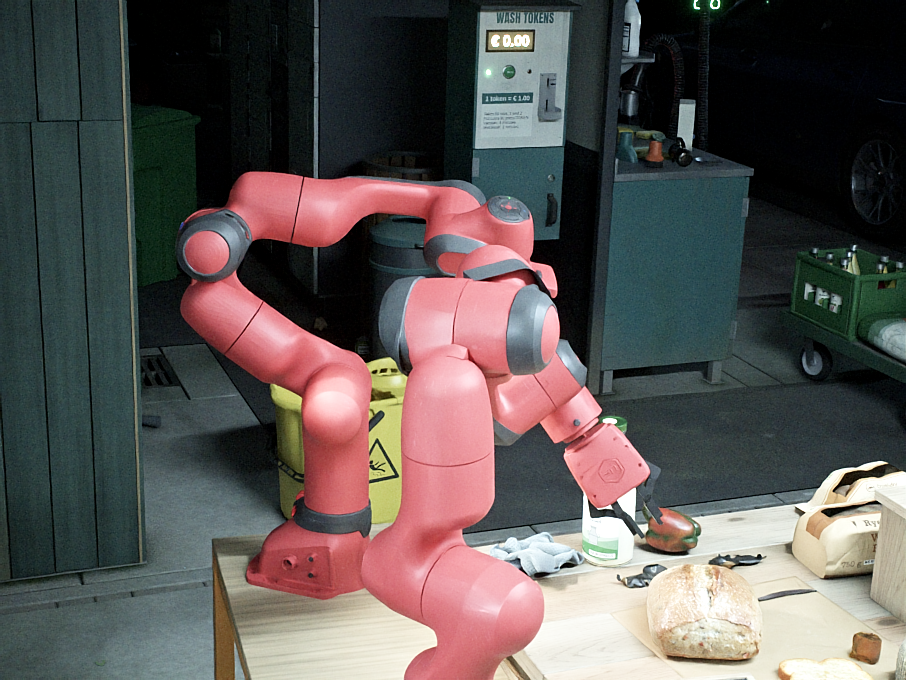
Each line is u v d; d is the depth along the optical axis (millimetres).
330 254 6434
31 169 3754
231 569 2551
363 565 1821
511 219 2330
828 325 5768
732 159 10771
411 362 1724
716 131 9944
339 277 6482
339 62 6186
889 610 2324
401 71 6295
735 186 5639
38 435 3973
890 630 2269
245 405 5468
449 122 5471
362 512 2469
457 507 1692
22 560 4065
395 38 6241
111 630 3818
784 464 5089
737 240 5718
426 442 1667
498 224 2329
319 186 2341
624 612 2293
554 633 2222
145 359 5968
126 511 4131
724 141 9867
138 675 3611
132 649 3729
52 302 3877
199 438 5136
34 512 4035
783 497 4814
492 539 4430
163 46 12767
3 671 3610
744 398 5733
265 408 5443
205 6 12811
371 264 5429
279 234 2341
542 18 5220
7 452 3957
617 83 5326
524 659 2171
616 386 5820
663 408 5591
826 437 5355
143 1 12525
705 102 6695
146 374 5777
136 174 6779
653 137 6123
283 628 2359
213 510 4564
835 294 5728
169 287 6968
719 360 5873
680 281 5682
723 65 9743
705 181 5585
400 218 5534
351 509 2455
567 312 5919
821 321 5807
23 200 3770
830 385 5920
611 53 5281
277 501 4644
